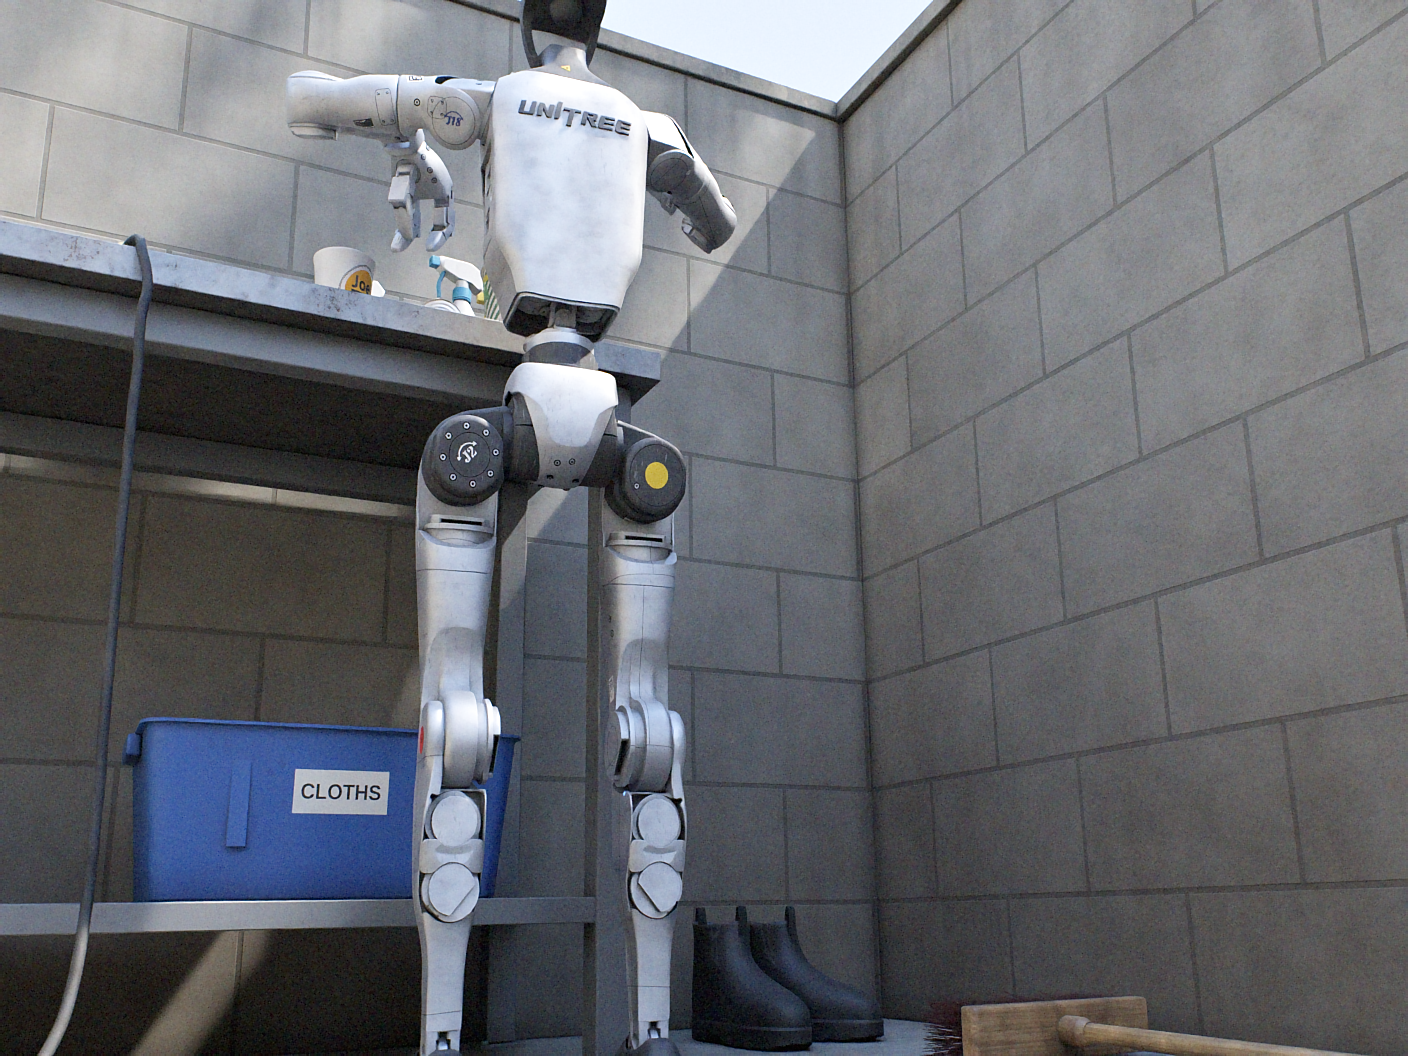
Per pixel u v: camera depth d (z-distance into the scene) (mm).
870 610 2657
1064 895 2067
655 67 2754
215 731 1585
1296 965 1674
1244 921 1753
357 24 2449
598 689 1738
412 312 1694
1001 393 2340
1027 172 2337
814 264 2832
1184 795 1867
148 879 1543
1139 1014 1706
